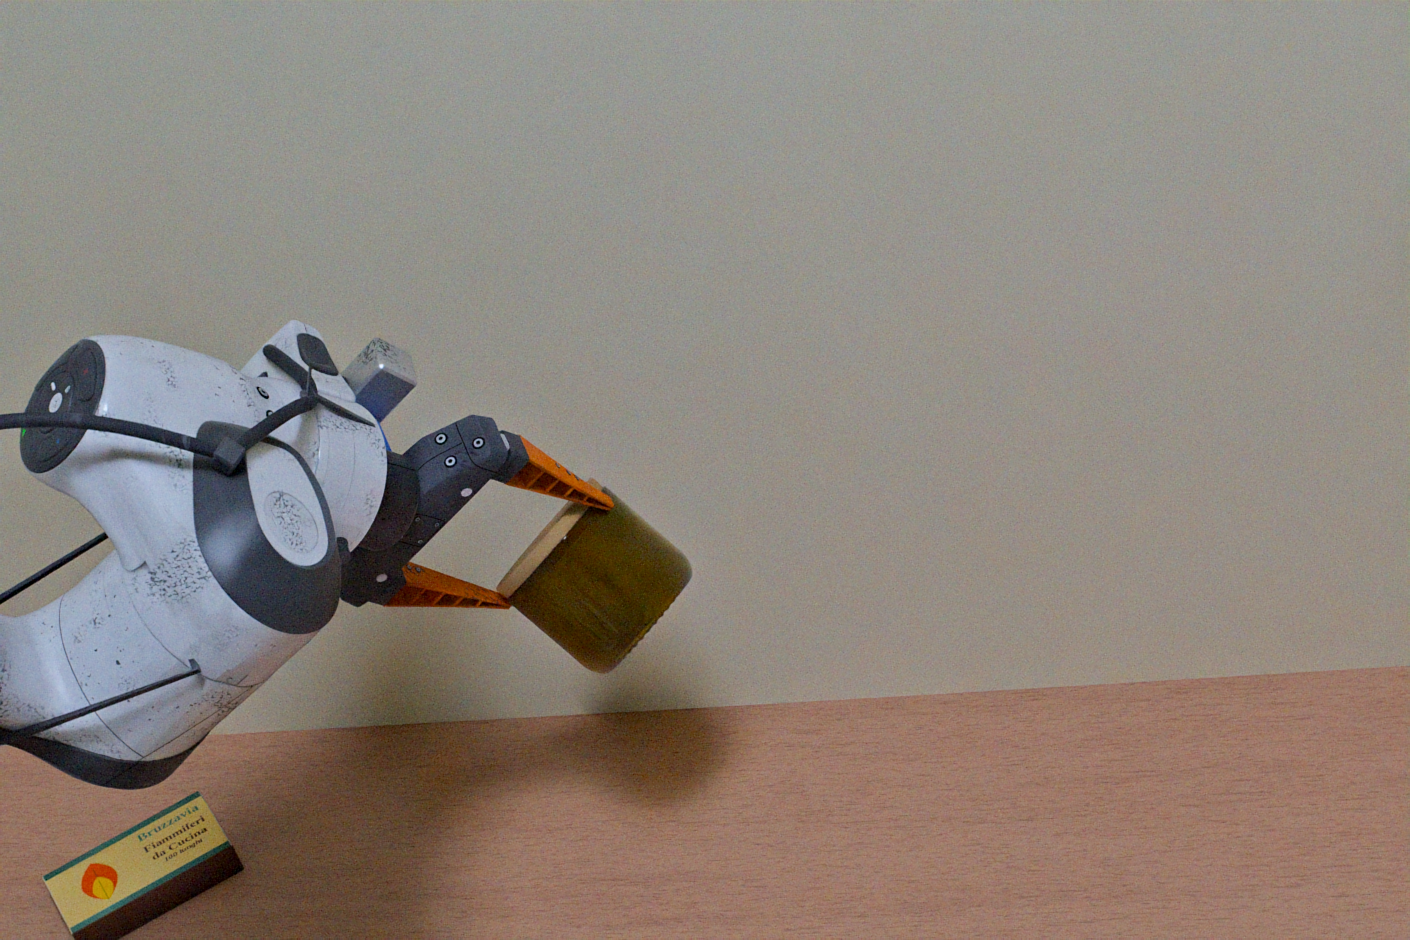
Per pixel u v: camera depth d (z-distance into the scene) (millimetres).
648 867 2116
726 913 2071
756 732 2176
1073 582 2073
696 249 1958
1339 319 1903
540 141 1928
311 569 1699
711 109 1891
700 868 2103
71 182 2013
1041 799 2068
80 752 1733
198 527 1683
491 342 2034
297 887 2186
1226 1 1781
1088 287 1922
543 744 2220
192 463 1707
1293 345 1922
